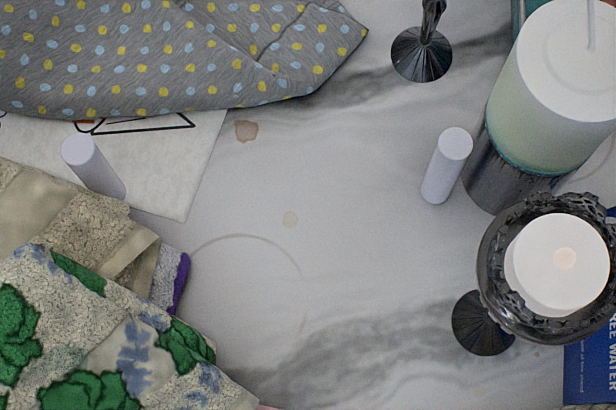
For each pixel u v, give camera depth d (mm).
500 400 439
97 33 483
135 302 408
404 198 470
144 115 473
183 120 482
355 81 489
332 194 470
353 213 467
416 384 441
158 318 415
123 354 382
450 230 464
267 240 463
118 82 468
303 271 458
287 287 456
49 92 466
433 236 464
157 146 478
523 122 356
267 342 447
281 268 459
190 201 469
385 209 468
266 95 471
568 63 330
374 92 488
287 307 453
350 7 503
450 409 438
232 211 468
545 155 370
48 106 466
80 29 481
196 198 470
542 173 391
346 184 472
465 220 466
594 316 304
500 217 326
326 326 450
